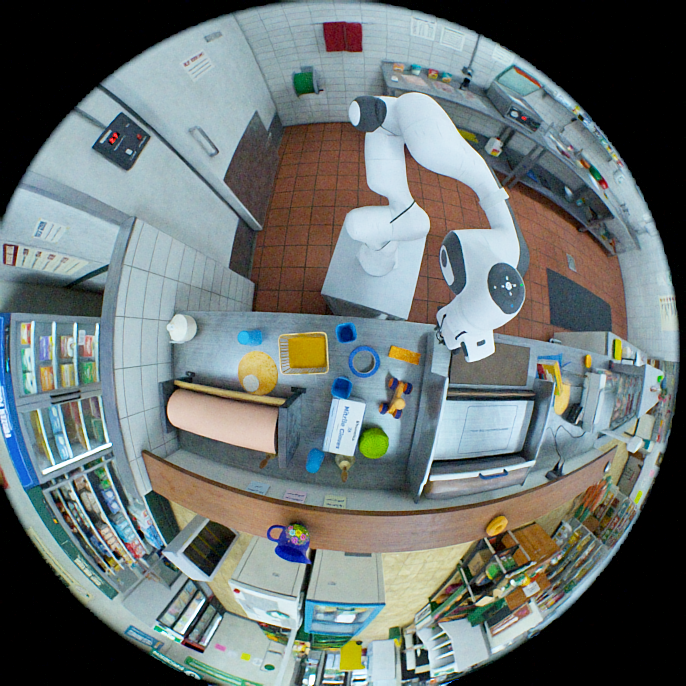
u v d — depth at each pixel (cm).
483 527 49.9
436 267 158.5
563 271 137.2
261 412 68.4
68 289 112.4
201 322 85.9
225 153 89.0
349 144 159.2
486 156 119.3
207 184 96.2
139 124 28.3
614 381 68.4
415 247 86.7
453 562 165.2
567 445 67.1
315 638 104.3
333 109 137.1
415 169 154.0
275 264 172.6
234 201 121.6
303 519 56.5
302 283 170.9
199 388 73.2
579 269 131.1
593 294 127.8
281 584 113.5
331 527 55.7
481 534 50.0
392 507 68.7
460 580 141.6
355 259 89.9
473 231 26.5
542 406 55.5
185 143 56.5
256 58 50.6
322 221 166.7
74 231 37.8
